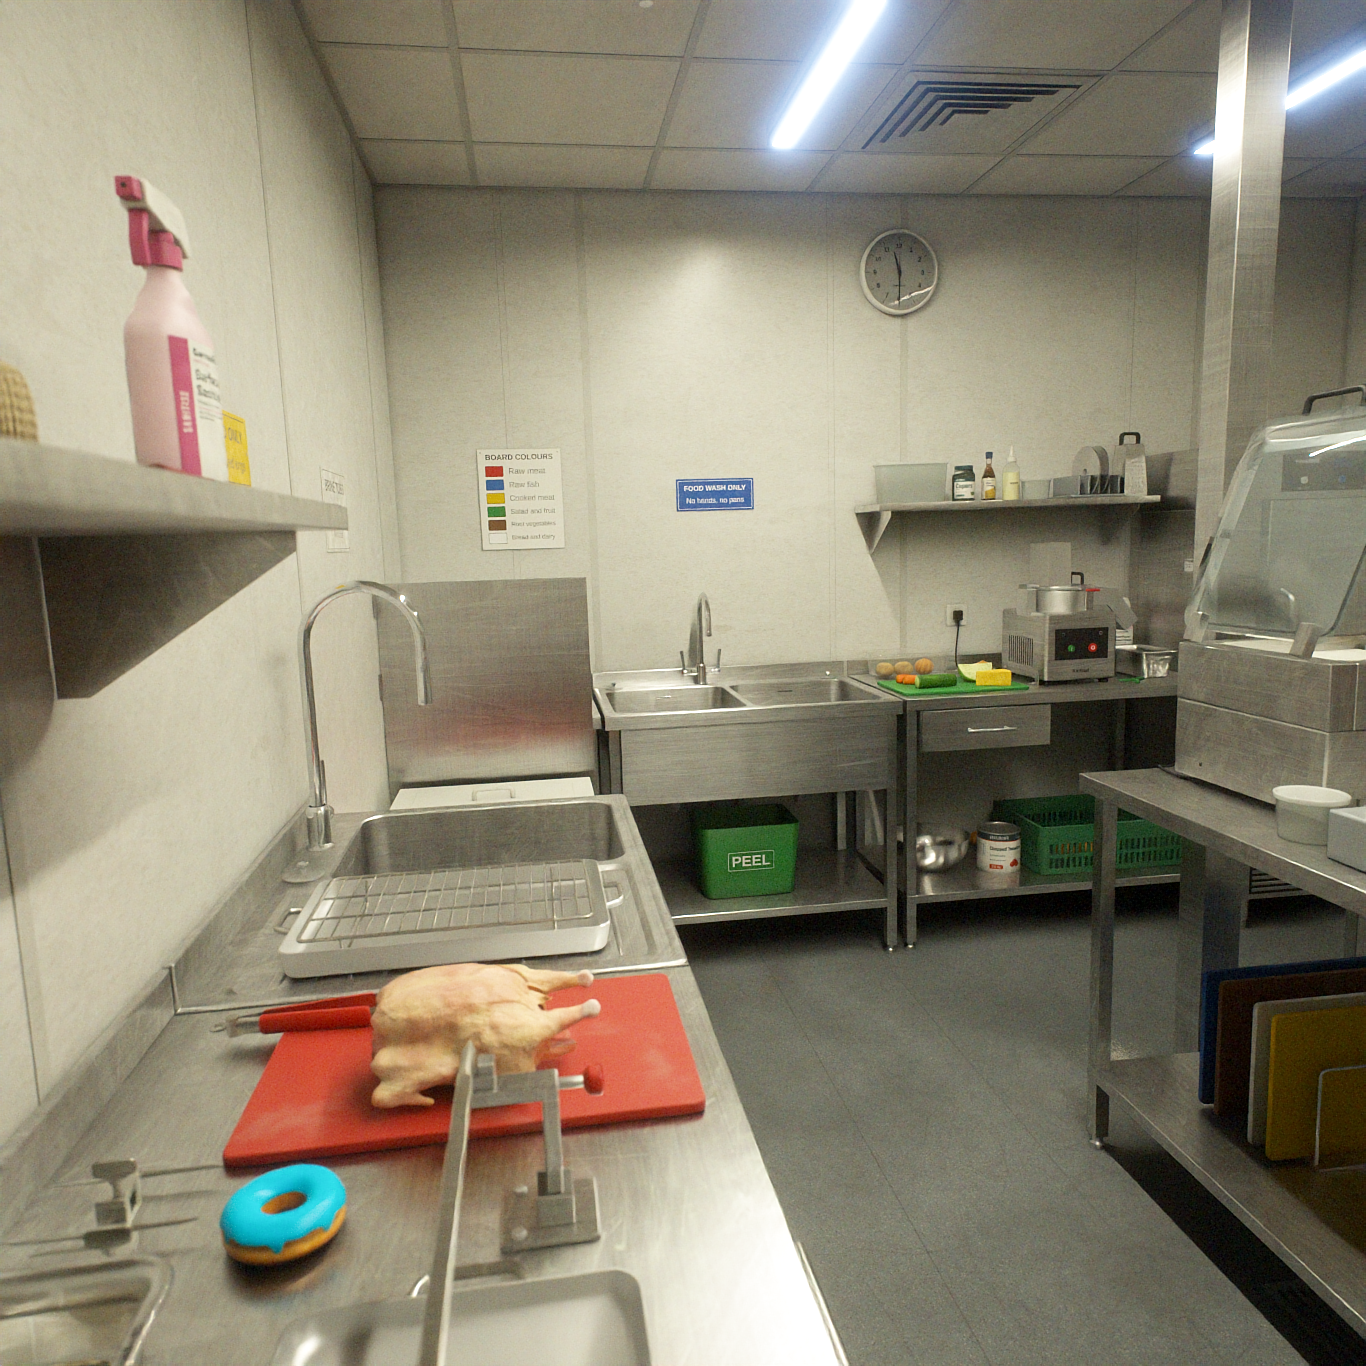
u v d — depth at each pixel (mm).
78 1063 1001
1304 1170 1975
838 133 3179
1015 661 3758
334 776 2315
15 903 906
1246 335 2207
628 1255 792
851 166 3466
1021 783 4183
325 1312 717
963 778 4141
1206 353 2280
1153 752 4011
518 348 3648
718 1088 1025
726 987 3287
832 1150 2405
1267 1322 1864
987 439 3955
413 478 3657
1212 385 2265
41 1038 940
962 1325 1872
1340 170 3705
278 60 2160
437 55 2601
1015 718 3434
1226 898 2397
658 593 3848
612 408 3726
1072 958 3431
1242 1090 2138
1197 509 2335
